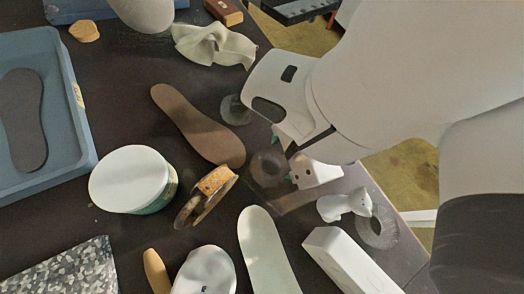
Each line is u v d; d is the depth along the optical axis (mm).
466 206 78
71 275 226
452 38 62
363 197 241
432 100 78
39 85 340
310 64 158
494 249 61
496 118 86
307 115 131
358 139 117
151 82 391
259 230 296
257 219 302
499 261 59
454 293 72
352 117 110
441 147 116
